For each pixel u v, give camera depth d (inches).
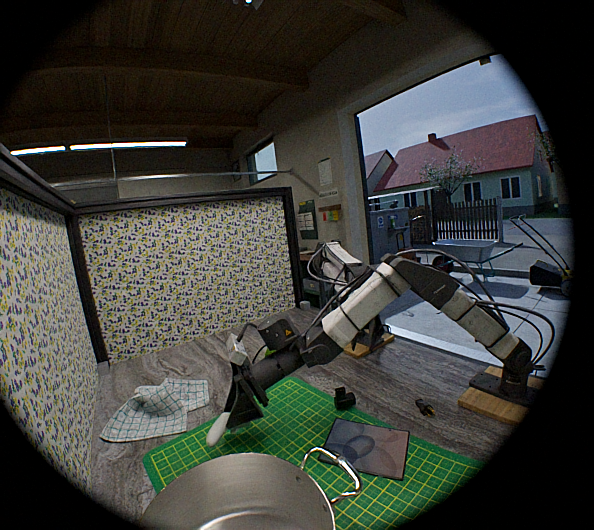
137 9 65.71
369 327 27.95
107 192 96.76
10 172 12.96
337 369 31.11
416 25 71.27
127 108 127.84
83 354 29.75
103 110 124.22
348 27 87.91
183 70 92.14
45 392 15.66
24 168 15.56
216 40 88.23
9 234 15.34
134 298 40.44
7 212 15.39
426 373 27.27
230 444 21.49
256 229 50.30
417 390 24.88
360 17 82.29
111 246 38.62
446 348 90.42
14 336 13.34
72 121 117.56
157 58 87.41
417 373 27.61
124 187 181.39
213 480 14.74
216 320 47.09
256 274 50.64
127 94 114.36
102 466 19.37
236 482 15.17
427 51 71.15
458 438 17.99
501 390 20.19
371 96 95.60
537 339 80.63
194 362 37.32
